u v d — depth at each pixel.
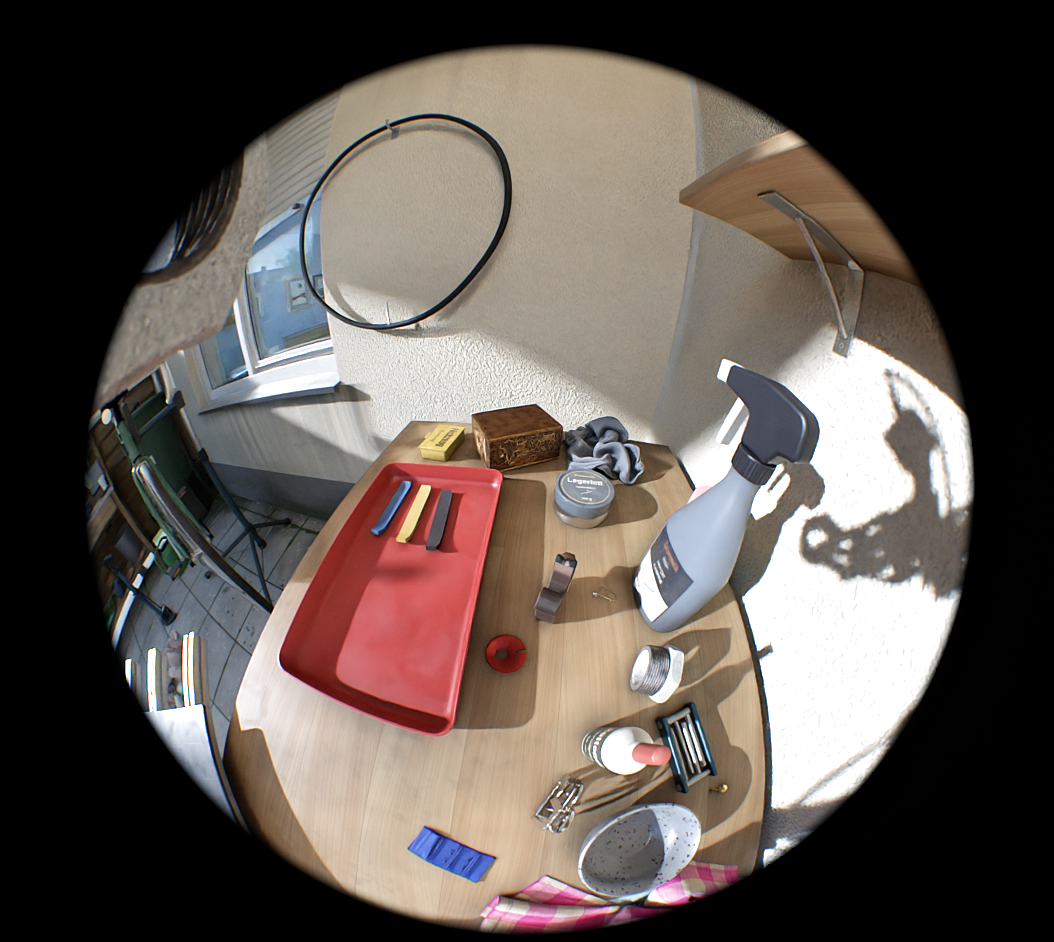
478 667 0.213
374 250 0.440
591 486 0.355
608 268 0.464
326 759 0.108
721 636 0.228
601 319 0.553
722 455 0.373
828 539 0.151
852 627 0.092
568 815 0.086
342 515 0.341
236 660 0.548
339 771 0.103
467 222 0.409
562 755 0.151
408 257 0.465
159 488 0.178
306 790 0.070
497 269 0.493
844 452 0.135
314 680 0.161
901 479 0.063
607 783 0.126
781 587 0.208
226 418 0.831
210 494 1.299
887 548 0.074
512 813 0.105
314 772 0.091
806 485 0.191
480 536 0.331
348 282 0.494
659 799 0.104
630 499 0.401
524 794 0.121
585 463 0.424
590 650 0.230
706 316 0.387
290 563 1.029
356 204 0.329
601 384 0.668
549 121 0.191
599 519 0.345
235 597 0.778
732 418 0.155
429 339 0.623
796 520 0.203
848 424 0.126
